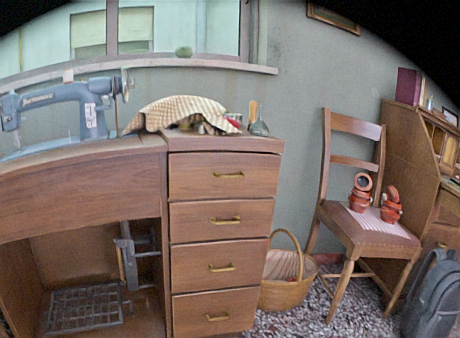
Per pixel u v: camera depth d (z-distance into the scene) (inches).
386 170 44.69
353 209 43.16
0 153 34.88
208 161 26.58
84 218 28.67
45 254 47.11
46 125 34.41
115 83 25.38
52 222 27.96
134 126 28.31
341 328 50.02
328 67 33.86
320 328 49.98
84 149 25.09
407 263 43.01
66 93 24.75
